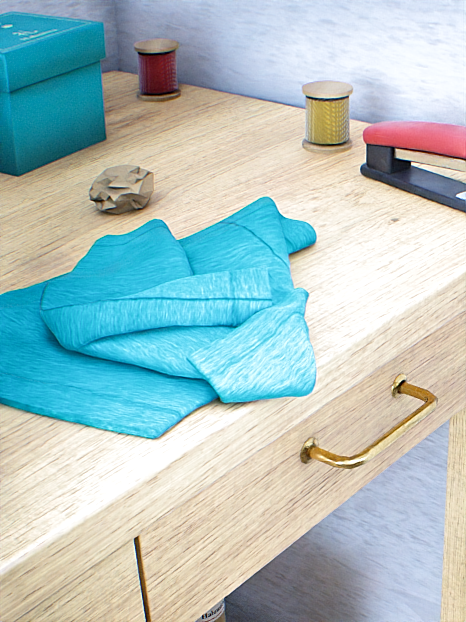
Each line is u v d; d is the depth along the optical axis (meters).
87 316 0.676
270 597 1.551
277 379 0.659
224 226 0.823
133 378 0.673
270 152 1.025
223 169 0.986
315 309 0.769
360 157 1.021
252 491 0.779
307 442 0.815
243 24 1.144
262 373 0.657
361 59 1.091
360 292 0.793
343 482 0.879
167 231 0.794
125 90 1.182
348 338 0.738
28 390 0.657
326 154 1.025
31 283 0.788
